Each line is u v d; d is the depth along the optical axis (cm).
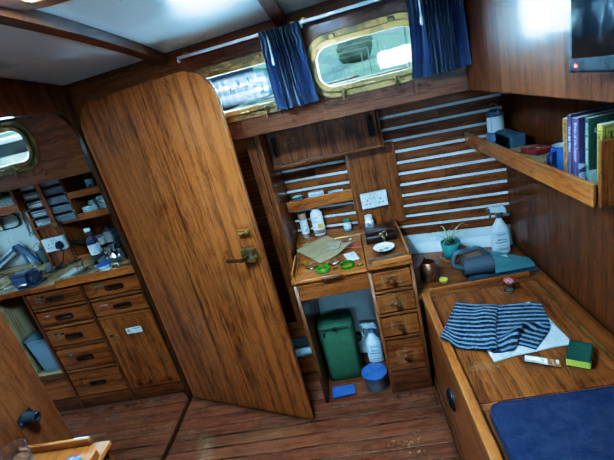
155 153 179.0
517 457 105.0
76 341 244.4
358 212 232.8
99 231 278.5
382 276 190.6
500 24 114.2
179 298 213.4
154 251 206.3
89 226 277.0
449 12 136.0
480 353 149.5
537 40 96.2
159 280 214.2
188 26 145.1
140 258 213.3
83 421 250.7
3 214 244.2
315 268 200.0
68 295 233.2
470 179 216.3
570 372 132.0
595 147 110.1
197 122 162.9
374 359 238.3
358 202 230.6
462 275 203.0
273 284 182.5
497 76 123.5
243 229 173.8
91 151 195.5
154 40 152.4
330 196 230.0
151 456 211.8
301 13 156.9
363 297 249.5
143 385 254.1
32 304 236.4
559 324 154.1
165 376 250.9
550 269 182.9
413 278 190.4
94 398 259.7
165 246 201.3
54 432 145.2
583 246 151.2
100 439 232.5
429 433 186.3
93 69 172.8
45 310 237.5
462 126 207.8
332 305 255.4
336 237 233.2
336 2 152.3
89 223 277.1
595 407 112.7
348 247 213.8
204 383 235.8
